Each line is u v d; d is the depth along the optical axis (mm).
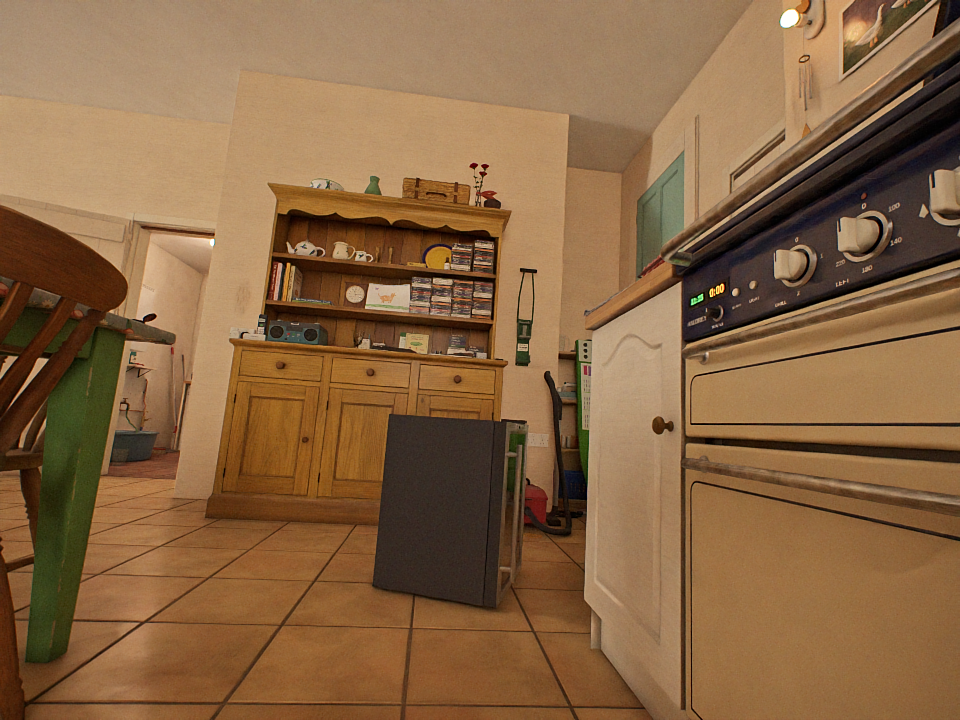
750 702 595
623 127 3562
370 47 2967
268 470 2441
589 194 4125
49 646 987
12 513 2212
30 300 838
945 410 398
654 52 2858
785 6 1531
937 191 391
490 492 1469
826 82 1333
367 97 3313
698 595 721
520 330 3188
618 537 1035
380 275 3048
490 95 3317
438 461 1520
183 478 2843
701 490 735
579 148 3859
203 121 3851
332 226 3100
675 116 3252
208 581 1500
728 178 2542
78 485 1024
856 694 457
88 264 836
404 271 2934
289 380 2507
